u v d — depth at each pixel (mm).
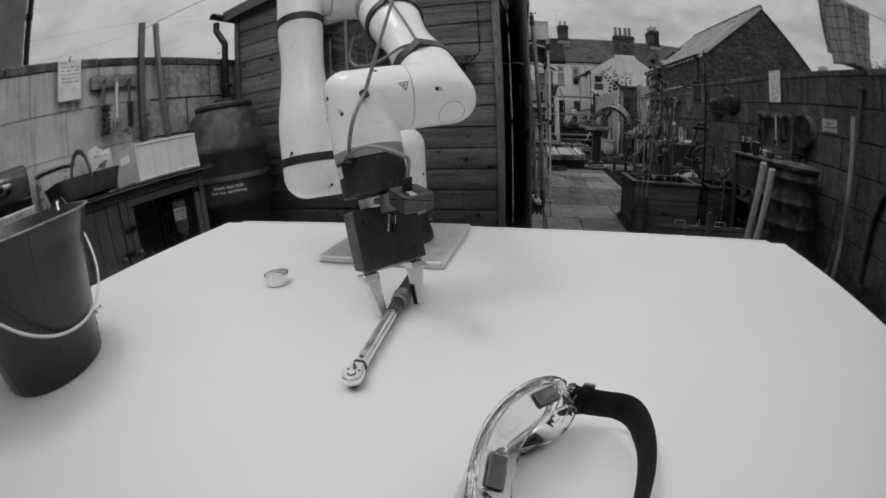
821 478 178
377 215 551
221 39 2143
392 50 626
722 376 368
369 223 544
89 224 1072
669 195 3222
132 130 1617
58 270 347
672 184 3165
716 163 3854
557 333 511
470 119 2102
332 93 513
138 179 1299
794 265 636
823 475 179
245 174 1977
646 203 3186
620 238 882
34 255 299
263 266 809
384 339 521
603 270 706
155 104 1745
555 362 449
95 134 1370
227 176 1911
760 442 256
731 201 2977
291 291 680
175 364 446
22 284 281
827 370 309
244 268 801
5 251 250
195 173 1647
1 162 825
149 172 1338
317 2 705
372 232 546
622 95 9263
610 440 316
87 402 333
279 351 492
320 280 725
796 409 275
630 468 278
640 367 417
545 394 285
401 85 523
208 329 544
